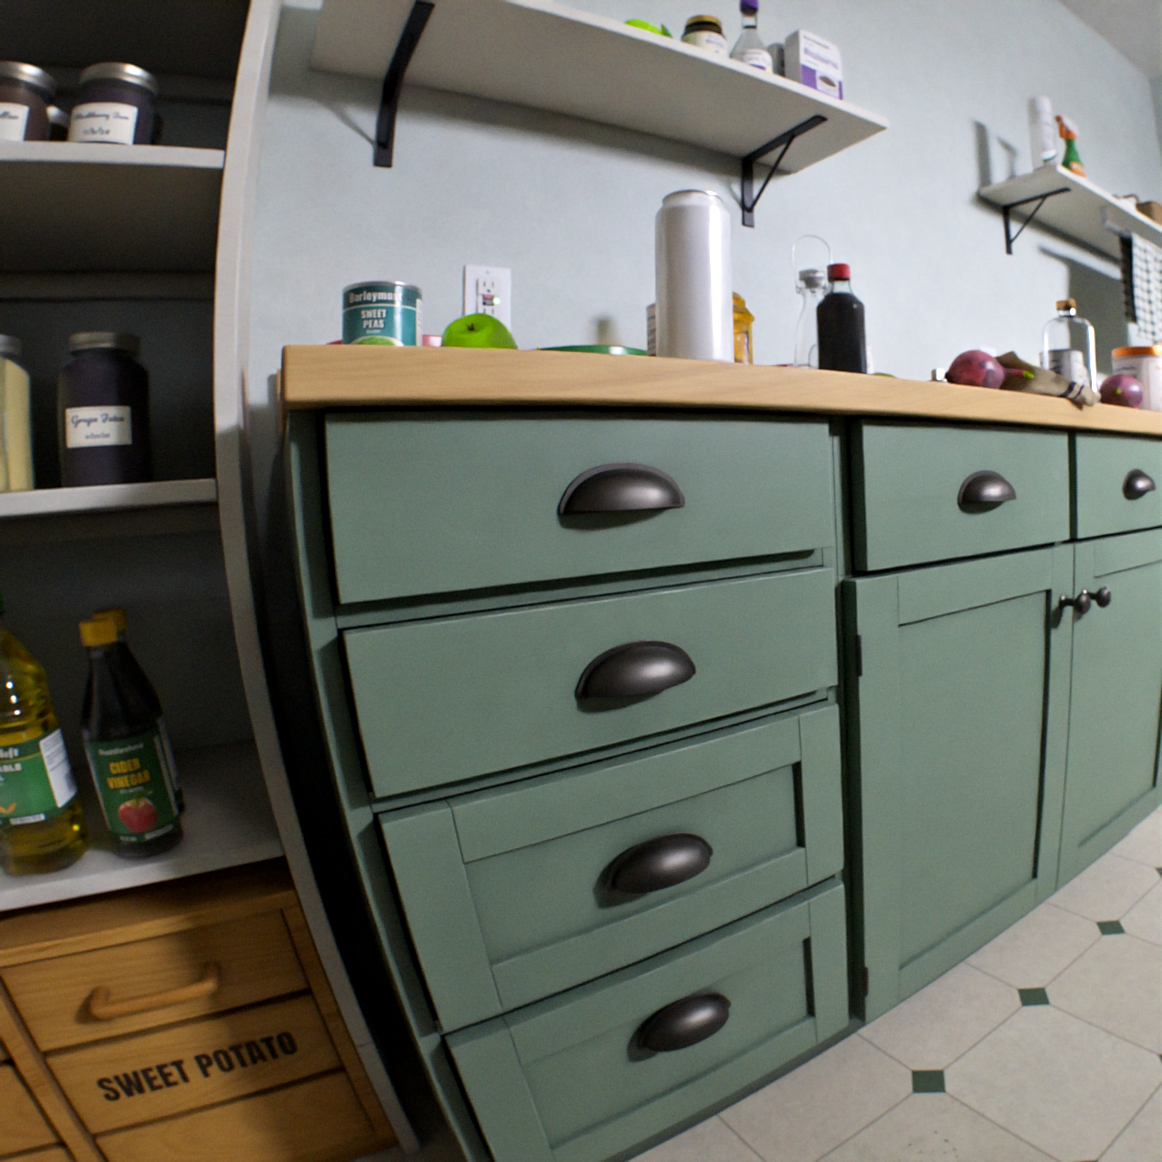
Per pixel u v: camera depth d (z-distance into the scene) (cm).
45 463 61.3
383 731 42.4
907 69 151.2
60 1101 37.6
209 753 72.7
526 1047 48.7
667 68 89.7
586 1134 52.2
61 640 63.4
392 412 41.8
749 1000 65.0
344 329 56.1
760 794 64.5
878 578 71.4
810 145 118.9
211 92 66.2
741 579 61.6
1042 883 99.5
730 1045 63.7
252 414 77.7
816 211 136.2
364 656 41.5
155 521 69.4
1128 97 229.8
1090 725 105.6
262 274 76.3
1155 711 122.7
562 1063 51.6
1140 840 132.9
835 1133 67.5
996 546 84.3
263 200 74.8
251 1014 51.8
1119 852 129.2
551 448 49.2
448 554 44.9
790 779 66.8
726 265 58.3
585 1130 52.7
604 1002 53.5
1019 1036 82.2
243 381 61.9
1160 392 116.5
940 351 162.9
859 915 74.4
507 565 47.7
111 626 47.6
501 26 74.2
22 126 36.9
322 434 55.3
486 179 94.4
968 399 75.3
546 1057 50.6
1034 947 102.1
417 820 43.8
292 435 39.4
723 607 59.8
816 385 61.5
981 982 94.6
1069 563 95.8
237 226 48.7
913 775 78.4
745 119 107.6
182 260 65.0
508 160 96.1
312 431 40.2
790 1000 68.7
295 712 83.1
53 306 59.8
